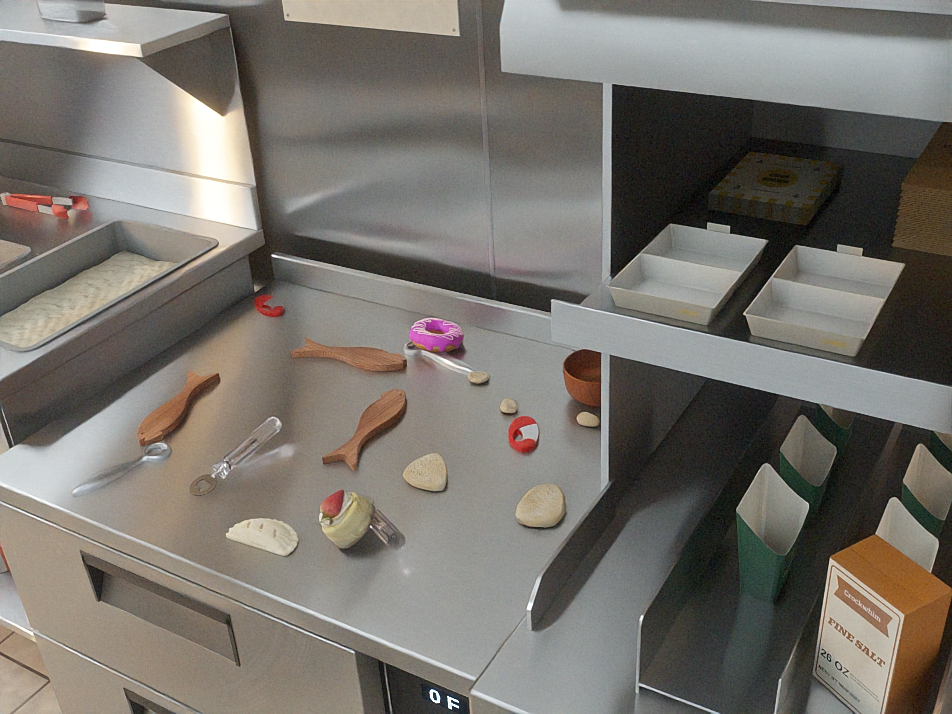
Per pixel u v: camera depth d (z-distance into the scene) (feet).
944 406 3.202
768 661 3.950
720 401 5.536
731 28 2.807
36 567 6.058
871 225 4.452
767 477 4.274
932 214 4.134
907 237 4.223
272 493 5.614
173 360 6.867
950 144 4.476
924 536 4.043
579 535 4.450
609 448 4.630
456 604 4.837
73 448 6.069
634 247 4.360
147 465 5.889
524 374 6.494
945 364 3.503
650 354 3.657
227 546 5.266
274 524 5.283
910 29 2.602
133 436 6.142
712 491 4.907
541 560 5.059
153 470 5.846
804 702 3.778
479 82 6.409
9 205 8.420
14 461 5.989
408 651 4.611
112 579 5.796
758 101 5.337
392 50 6.618
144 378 6.693
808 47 2.715
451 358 6.606
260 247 8.048
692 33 2.855
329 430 6.089
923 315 3.787
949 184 4.104
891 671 3.486
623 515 4.795
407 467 5.666
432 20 6.355
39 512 5.724
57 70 8.117
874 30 2.641
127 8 7.342
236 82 7.250
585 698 3.916
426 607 4.831
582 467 5.664
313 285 7.621
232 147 7.556
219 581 5.112
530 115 6.338
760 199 4.553
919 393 3.223
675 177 4.599
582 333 3.762
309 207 7.599
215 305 7.600
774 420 4.904
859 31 2.657
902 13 2.611
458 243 7.067
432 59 6.501
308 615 4.857
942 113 2.617
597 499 4.572
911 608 3.370
